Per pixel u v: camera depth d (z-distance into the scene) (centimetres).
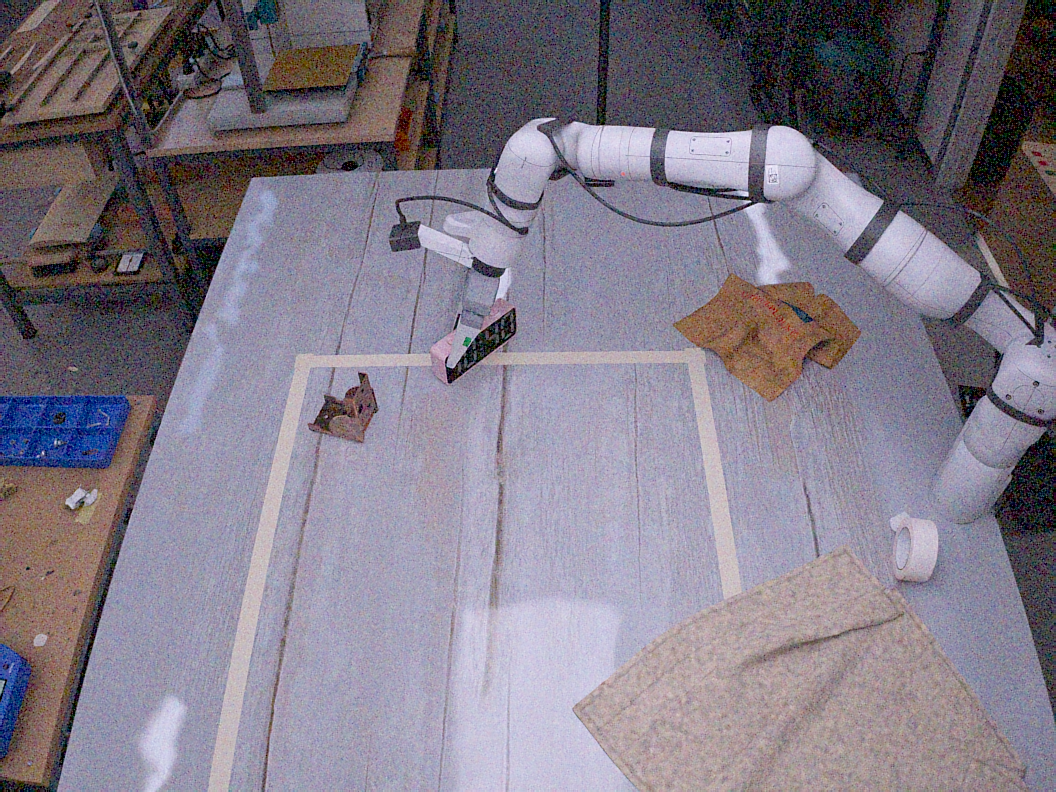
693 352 135.9
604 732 96.6
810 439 124.0
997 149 301.5
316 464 123.6
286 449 125.5
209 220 237.7
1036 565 203.8
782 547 112.4
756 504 117.0
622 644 104.3
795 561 110.9
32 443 129.5
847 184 98.3
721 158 95.8
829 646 100.4
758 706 97.7
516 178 105.6
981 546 110.7
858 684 98.6
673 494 118.6
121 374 257.6
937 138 307.9
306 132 210.0
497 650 104.3
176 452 125.6
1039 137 340.1
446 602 108.8
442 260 152.1
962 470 106.6
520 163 103.5
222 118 208.3
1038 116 352.7
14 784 127.4
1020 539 209.3
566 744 96.2
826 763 92.5
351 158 243.6
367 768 94.7
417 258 152.6
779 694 98.5
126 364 260.3
